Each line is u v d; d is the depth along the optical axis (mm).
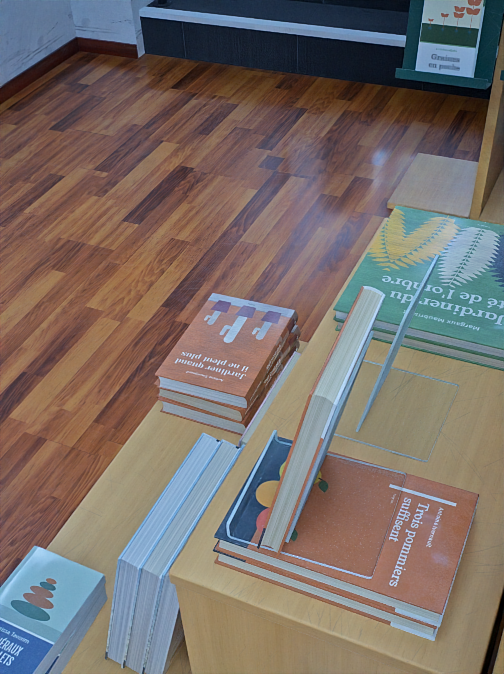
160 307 2287
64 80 3463
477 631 829
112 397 2031
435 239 1273
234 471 1001
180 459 1435
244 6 3488
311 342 1169
